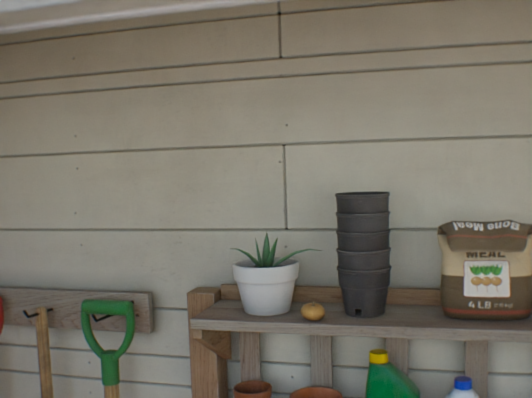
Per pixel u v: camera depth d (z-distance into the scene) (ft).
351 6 4.156
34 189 4.926
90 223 4.809
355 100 4.190
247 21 4.349
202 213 4.550
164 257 4.659
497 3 3.896
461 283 3.590
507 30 3.893
